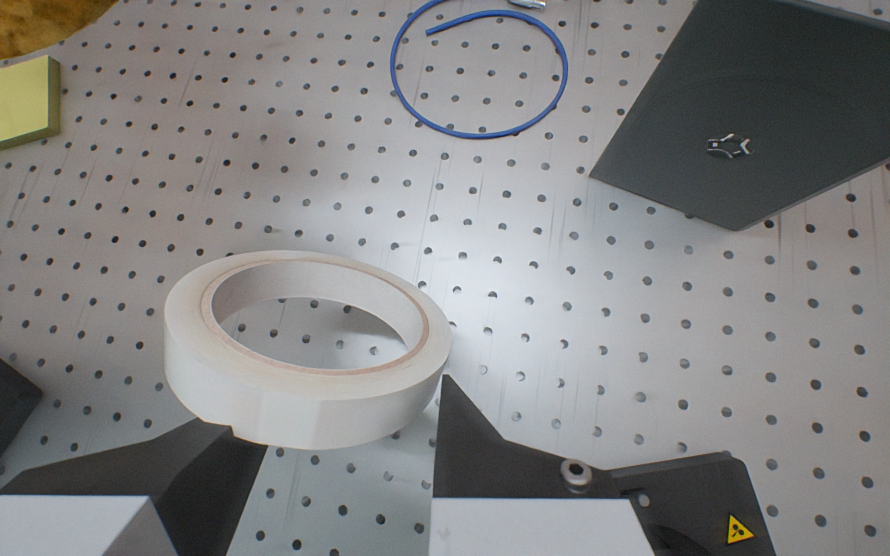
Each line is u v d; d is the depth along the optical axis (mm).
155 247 292
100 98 330
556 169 274
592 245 259
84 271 294
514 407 242
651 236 257
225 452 100
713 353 237
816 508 214
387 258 272
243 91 316
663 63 165
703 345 239
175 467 85
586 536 65
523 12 306
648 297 248
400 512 235
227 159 303
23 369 281
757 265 246
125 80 331
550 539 65
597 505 70
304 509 241
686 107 180
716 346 238
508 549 63
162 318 279
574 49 294
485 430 96
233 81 320
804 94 150
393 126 295
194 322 113
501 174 277
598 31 295
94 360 277
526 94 290
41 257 300
